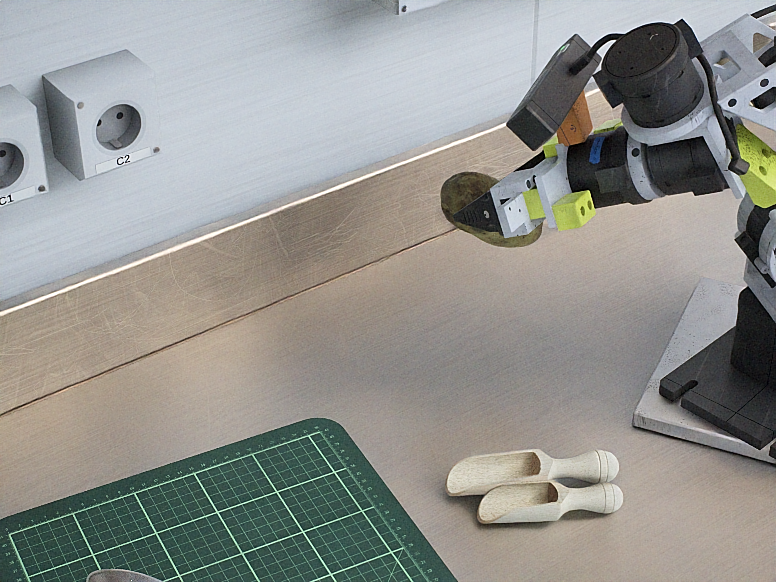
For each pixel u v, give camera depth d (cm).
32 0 116.0
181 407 129.7
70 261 129.7
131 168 128.8
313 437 125.9
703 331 135.1
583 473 120.0
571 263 146.7
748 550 115.4
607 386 131.5
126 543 116.1
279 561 114.5
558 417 128.2
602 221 152.7
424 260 147.3
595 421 127.7
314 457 123.9
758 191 113.9
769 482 121.5
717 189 112.2
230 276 136.7
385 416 128.5
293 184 140.5
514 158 151.6
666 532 117.0
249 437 126.4
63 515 118.7
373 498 119.9
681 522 117.9
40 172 117.6
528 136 112.7
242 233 135.2
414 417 128.3
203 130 131.4
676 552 115.3
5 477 122.7
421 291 143.2
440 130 148.4
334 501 119.7
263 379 132.6
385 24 137.9
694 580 112.9
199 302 136.0
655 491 120.8
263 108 134.2
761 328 125.2
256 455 124.2
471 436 126.3
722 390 126.8
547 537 116.7
